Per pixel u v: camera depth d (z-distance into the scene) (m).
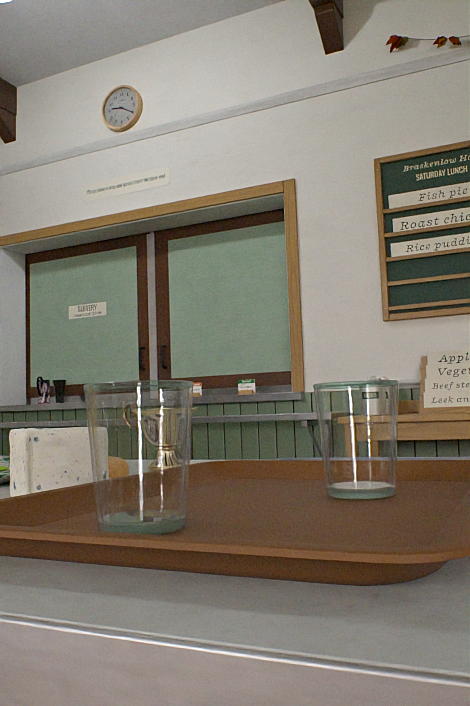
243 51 3.471
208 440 3.401
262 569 0.287
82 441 0.587
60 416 3.833
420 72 3.052
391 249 3.034
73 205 3.904
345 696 0.195
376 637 0.217
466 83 2.958
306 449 3.167
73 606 0.265
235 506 0.503
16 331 4.219
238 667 0.210
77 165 3.911
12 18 3.444
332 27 3.156
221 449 3.364
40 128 4.061
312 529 0.395
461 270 2.904
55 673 0.242
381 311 3.060
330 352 3.154
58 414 3.840
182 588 0.287
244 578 0.300
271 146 3.362
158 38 3.692
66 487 0.517
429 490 0.553
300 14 3.341
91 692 0.234
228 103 3.490
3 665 0.253
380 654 0.201
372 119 3.139
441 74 3.009
